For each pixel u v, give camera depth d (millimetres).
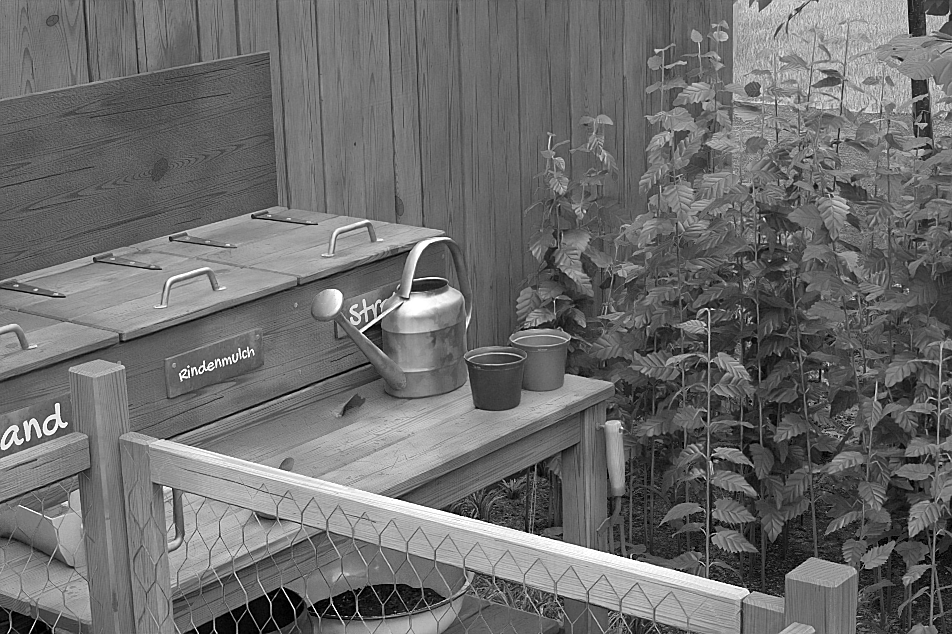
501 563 1711
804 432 3610
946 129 8615
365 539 1810
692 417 3234
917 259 3599
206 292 2924
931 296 3355
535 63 4266
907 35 3278
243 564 2498
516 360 3071
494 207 4229
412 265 3085
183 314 2815
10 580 2426
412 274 3082
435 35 3979
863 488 3213
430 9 3954
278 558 2591
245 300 2915
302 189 3719
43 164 3079
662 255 3637
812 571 1508
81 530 2449
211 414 2909
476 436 2913
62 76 3209
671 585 1600
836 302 4353
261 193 3489
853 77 9967
